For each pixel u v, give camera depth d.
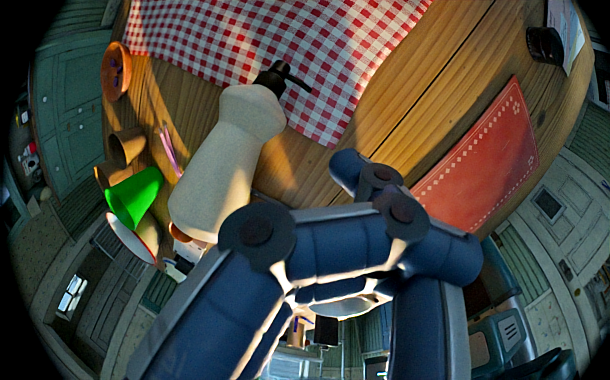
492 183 0.217
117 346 0.473
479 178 0.215
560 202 0.606
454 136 0.191
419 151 0.208
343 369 1.270
